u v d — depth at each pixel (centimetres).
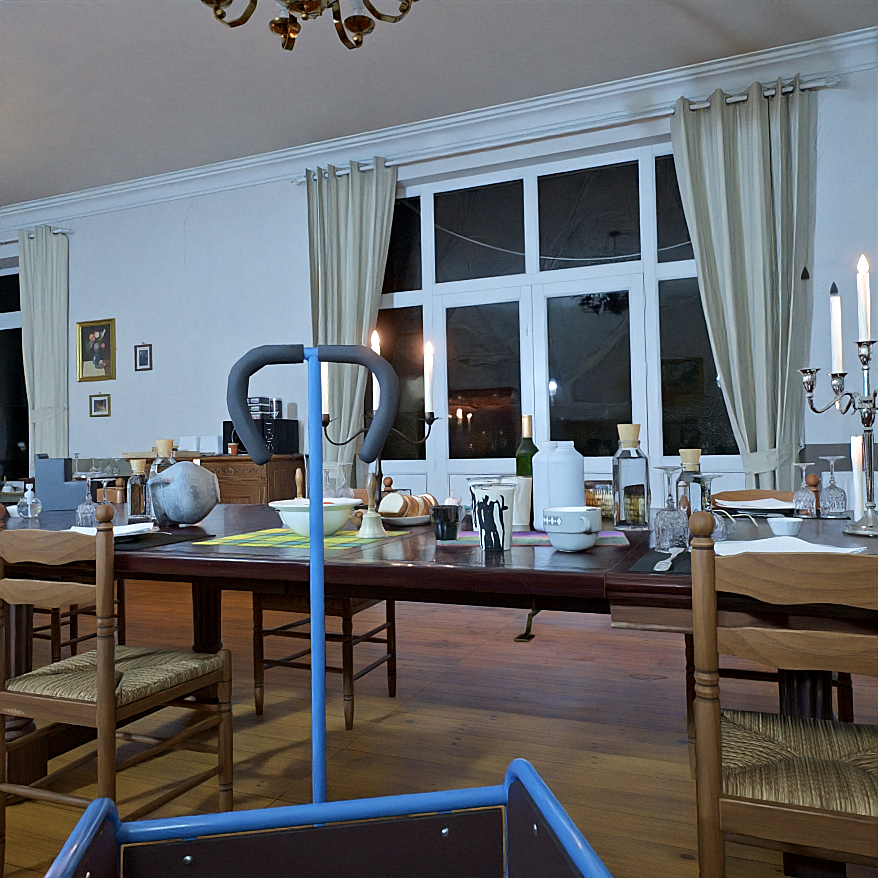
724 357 472.5
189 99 507.1
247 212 626.1
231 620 438.0
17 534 166.9
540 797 95.5
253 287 622.7
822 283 460.2
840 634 104.4
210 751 195.5
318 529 124.2
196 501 220.9
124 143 576.2
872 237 450.3
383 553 155.9
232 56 453.5
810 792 112.2
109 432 681.4
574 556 145.8
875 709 271.5
